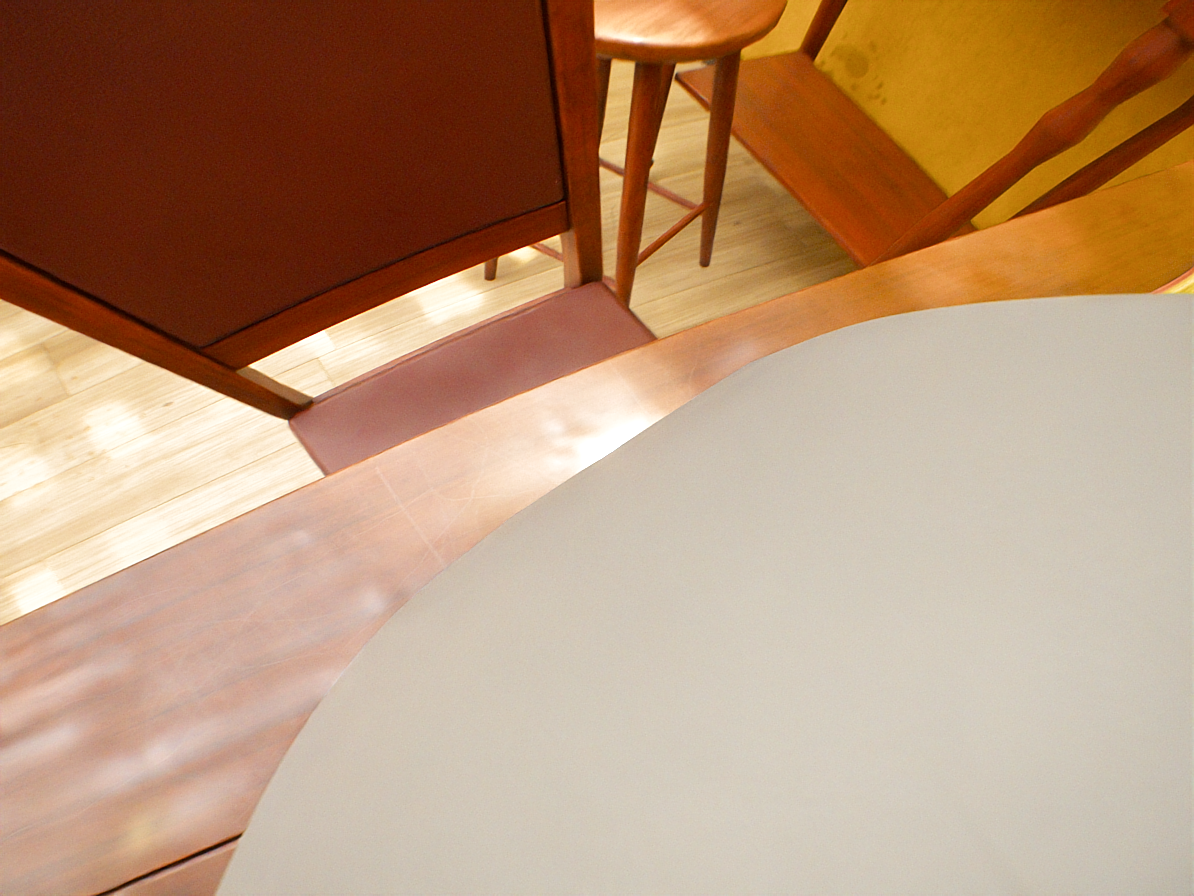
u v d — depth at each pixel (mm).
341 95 204
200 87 171
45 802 128
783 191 1060
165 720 137
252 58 170
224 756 137
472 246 370
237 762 138
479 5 191
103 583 140
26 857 125
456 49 207
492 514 157
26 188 171
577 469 162
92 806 130
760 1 353
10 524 784
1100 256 204
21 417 809
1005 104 663
